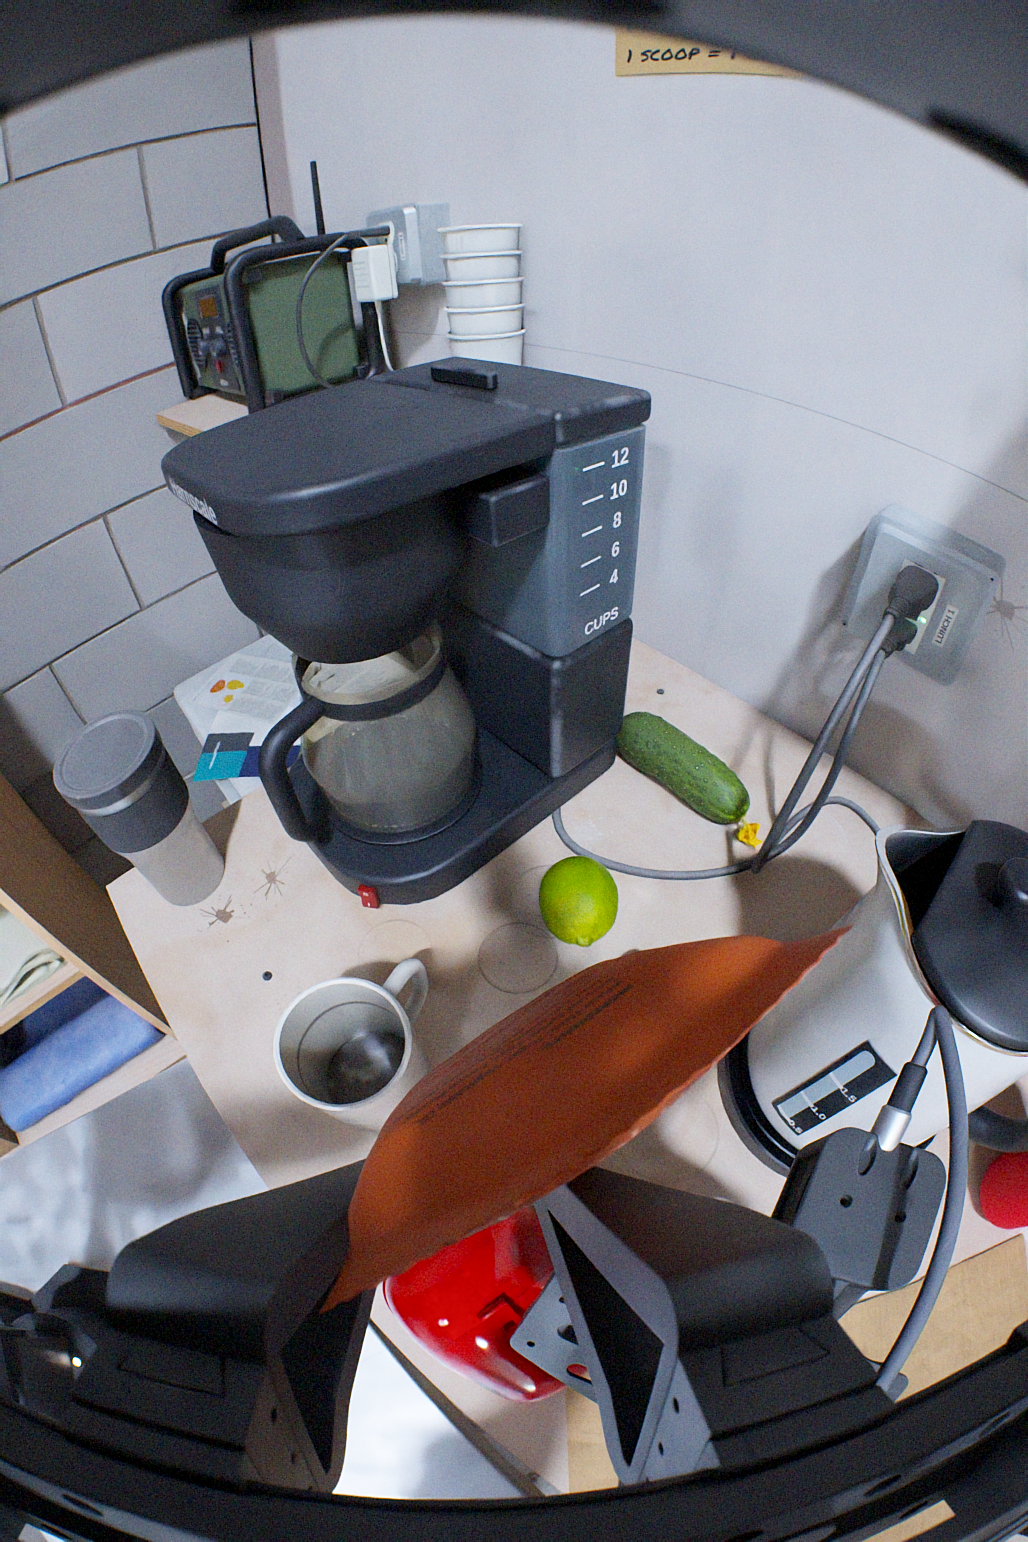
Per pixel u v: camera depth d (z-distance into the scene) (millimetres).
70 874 1045
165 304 690
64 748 383
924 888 301
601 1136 59
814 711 558
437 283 590
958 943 200
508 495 296
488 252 439
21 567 788
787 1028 304
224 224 678
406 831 468
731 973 80
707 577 575
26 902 726
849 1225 125
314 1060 359
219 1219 62
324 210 628
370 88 430
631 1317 72
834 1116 264
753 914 454
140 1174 389
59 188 462
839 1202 130
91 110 396
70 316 616
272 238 775
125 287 646
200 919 469
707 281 385
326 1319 69
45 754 987
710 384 447
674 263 393
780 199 295
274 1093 372
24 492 728
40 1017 1093
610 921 420
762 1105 323
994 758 420
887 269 279
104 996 1131
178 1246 51
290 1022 326
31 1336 199
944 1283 236
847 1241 121
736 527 516
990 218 199
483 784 501
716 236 352
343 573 286
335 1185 85
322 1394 54
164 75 419
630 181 362
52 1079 958
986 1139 255
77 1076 979
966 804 463
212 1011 414
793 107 231
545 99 341
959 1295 226
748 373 415
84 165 461
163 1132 418
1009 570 339
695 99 270
